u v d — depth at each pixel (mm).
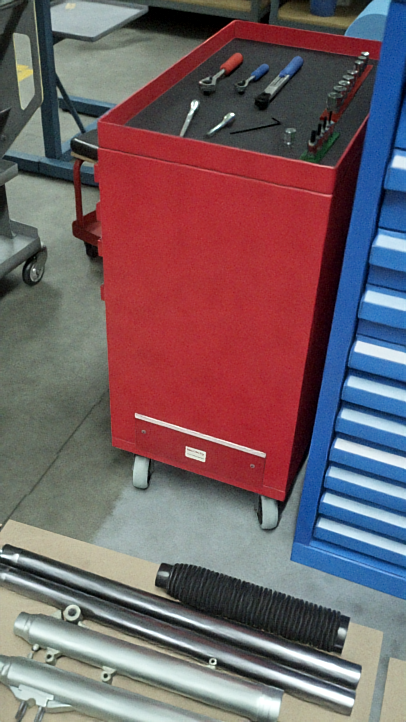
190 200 1266
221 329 1400
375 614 1543
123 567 1604
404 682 1428
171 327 1443
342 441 1413
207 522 1709
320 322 1410
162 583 1523
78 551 1632
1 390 2027
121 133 1242
